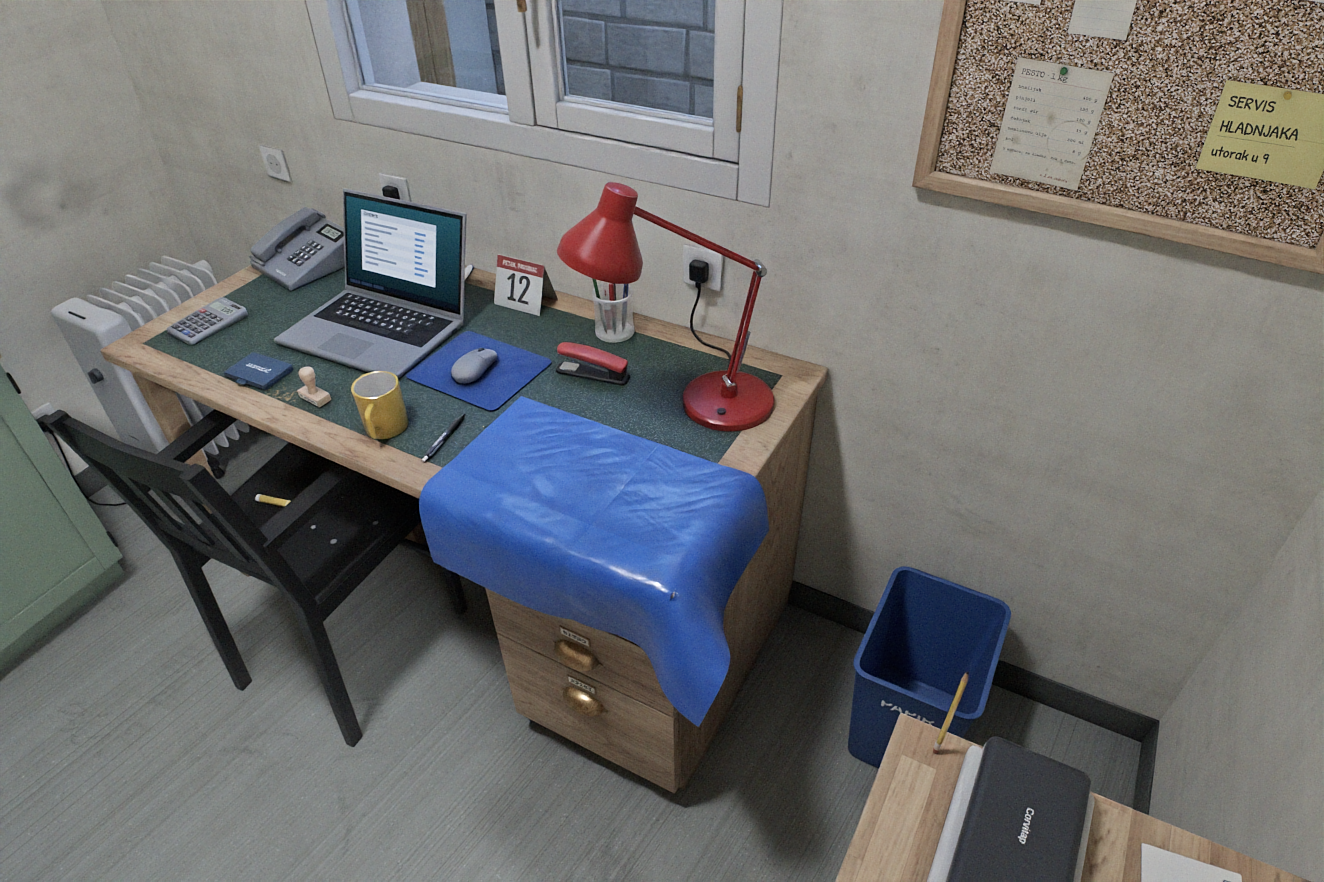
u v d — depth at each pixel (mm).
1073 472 1504
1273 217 1100
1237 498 1375
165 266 2287
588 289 1827
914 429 1623
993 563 1724
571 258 1230
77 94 2083
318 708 1905
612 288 1621
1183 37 1033
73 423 1366
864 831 947
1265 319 1192
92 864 1623
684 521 1312
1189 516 1439
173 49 2030
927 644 1854
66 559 1996
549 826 1692
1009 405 1489
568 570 1273
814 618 2089
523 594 1366
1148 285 1248
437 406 1549
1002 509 1632
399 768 1791
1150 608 1595
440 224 1688
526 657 1619
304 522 1482
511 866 1630
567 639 1491
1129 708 1774
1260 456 1314
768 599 1874
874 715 1645
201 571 1731
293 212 2181
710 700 1208
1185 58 1045
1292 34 973
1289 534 1365
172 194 2405
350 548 1676
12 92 1947
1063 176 1205
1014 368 1442
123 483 1506
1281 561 1363
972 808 892
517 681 1708
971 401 1523
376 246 1777
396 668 1988
